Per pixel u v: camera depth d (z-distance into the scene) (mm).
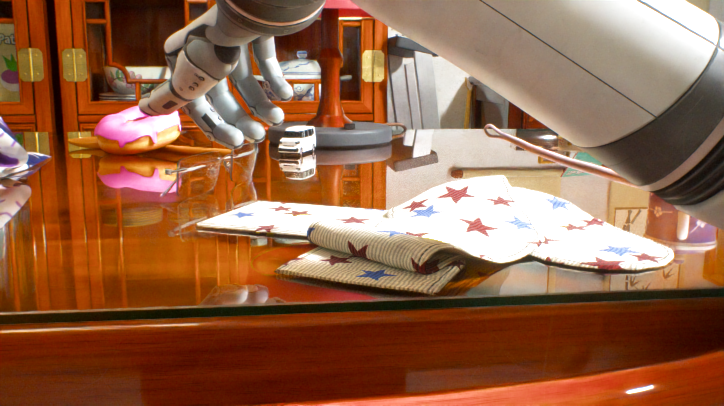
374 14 302
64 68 1860
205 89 425
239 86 495
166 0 1941
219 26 382
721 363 285
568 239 419
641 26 272
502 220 437
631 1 274
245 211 495
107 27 1858
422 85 1886
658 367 274
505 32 279
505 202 462
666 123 277
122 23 2204
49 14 1917
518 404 244
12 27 1883
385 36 1951
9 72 1903
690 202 299
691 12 282
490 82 303
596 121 287
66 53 1853
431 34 293
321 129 915
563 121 297
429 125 1908
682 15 278
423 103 1895
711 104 272
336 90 959
